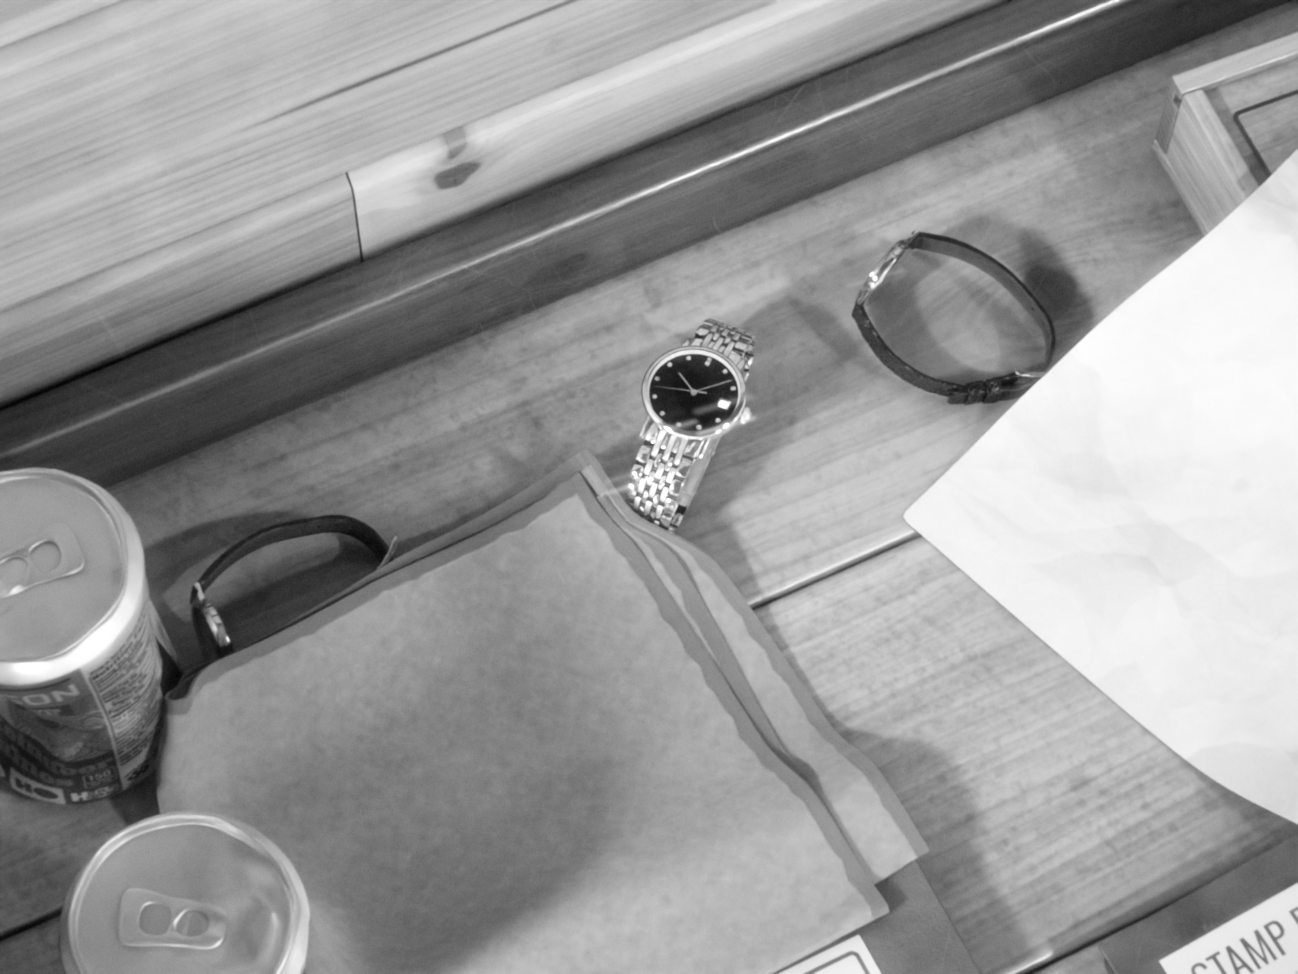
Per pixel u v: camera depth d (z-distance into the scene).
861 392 1.071
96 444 1.019
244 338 1.019
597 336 1.079
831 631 1.031
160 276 0.991
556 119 1.021
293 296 1.027
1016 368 1.077
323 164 0.981
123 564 0.914
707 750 1.006
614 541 1.035
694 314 1.084
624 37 0.999
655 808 0.994
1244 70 1.078
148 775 1.003
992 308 1.087
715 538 1.046
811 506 1.052
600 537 1.036
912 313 1.086
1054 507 1.052
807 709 1.016
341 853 0.988
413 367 1.073
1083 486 1.055
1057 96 1.127
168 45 0.890
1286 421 1.060
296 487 1.051
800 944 0.954
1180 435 1.061
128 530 0.923
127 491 1.050
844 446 1.062
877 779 0.983
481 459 1.057
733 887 0.964
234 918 0.868
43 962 0.975
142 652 0.936
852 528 1.048
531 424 1.064
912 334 1.082
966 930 0.986
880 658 1.027
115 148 0.921
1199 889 0.978
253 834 0.881
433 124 0.990
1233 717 1.018
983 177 1.111
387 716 1.010
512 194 1.048
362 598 1.009
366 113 0.967
